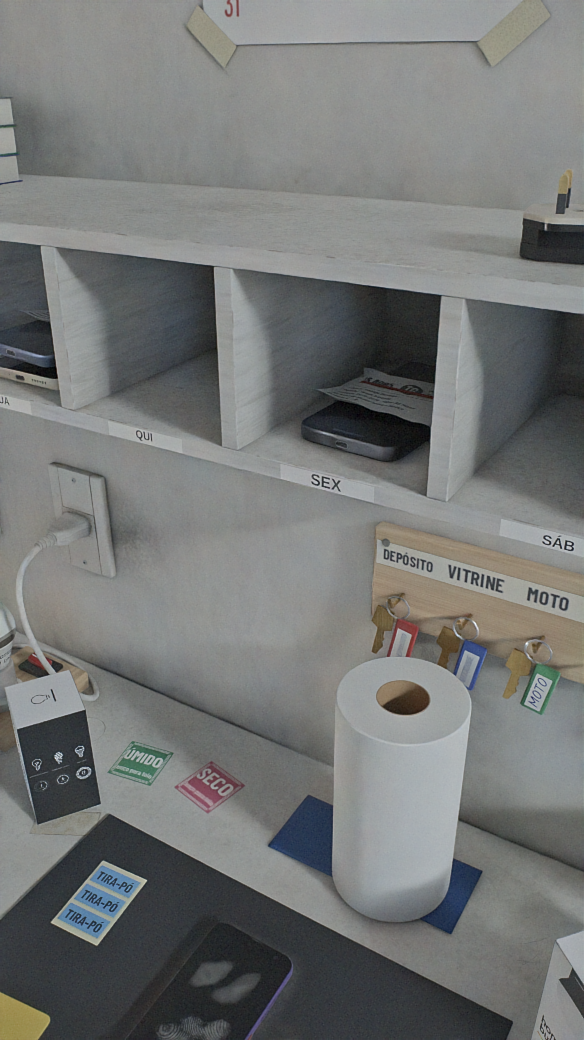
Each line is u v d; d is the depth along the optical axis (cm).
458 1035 62.1
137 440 54.5
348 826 68.1
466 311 40.1
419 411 52.5
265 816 81.4
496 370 46.4
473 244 45.0
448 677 67.8
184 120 66.1
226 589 85.4
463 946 69.0
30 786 78.1
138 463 84.6
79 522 89.8
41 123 73.5
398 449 48.6
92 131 71.1
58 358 55.3
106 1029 62.7
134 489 86.4
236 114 63.6
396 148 58.4
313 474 48.2
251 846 78.3
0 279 64.7
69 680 80.7
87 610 99.2
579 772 71.9
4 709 91.3
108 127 70.1
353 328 59.5
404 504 45.9
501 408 49.0
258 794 83.9
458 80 54.4
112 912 71.5
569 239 40.0
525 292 37.9
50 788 79.2
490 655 71.8
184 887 74.0
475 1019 63.2
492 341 44.6
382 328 63.6
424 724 63.1
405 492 45.6
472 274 38.8
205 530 83.5
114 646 99.3
